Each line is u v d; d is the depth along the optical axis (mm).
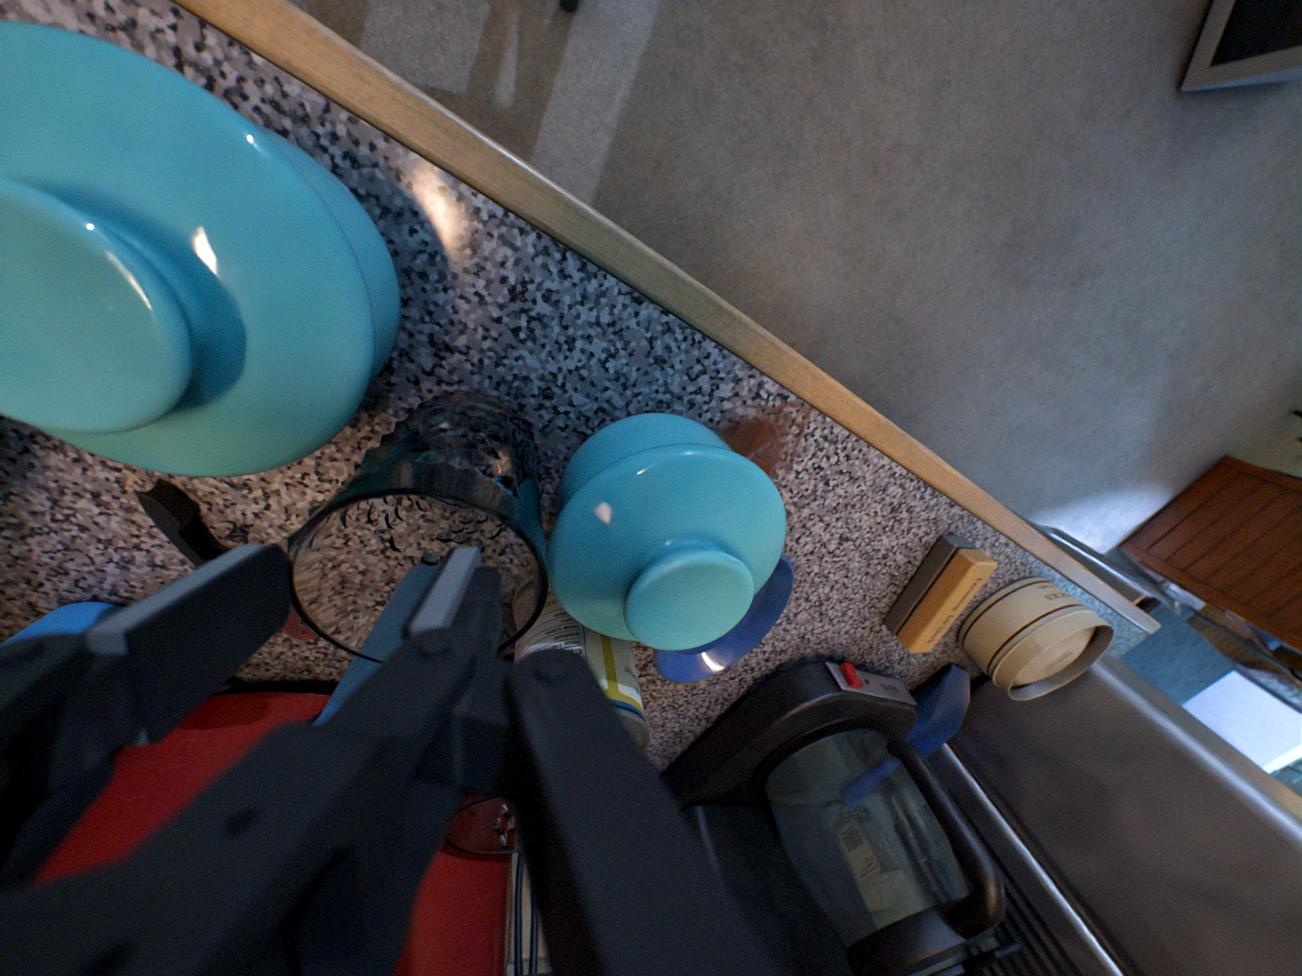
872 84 931
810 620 353
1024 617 366
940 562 328
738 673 371
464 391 203
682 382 223
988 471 1660
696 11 812
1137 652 616
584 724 52
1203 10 978
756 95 901
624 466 165
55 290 82
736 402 235
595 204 947
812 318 1187
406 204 162
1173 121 1103
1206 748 327
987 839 409
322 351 119
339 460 207
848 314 1202
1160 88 1053
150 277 86
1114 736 366
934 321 1269
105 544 203
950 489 306
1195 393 1692
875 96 944
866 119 964
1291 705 1923
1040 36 943
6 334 84
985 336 1334
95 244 80
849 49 890
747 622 326
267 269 105
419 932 204
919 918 260
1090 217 1199
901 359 1314
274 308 109
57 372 89
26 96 82
